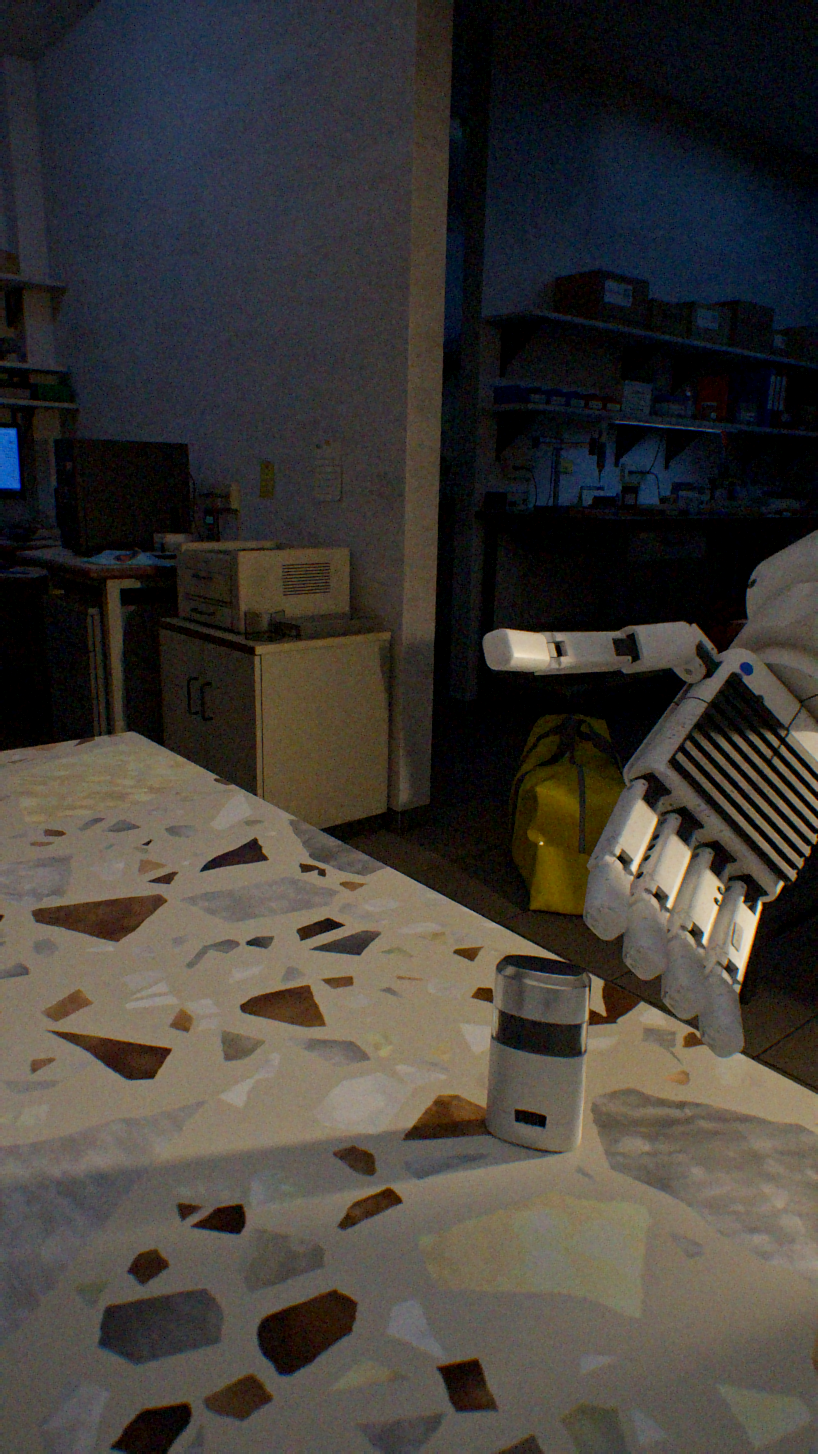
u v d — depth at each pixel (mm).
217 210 3019
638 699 4562
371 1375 255
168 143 3195
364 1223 307
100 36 3461
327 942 493
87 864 584
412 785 2748
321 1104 365
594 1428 243
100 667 2849
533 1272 290
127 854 600
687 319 4204
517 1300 280
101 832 636
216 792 722
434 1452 236
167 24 3087
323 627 2489
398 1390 251
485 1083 380
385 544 2604
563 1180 328
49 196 4035
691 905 356
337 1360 259
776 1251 300
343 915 524
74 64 3661
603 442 3696
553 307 3972
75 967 462
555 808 2201
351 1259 293
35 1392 249
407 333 2408
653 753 382
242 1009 429
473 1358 261
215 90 2926
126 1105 362
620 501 3950
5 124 3971
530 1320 273
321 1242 299
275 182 2753
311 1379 254
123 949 480
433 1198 319
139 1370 255
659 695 4661
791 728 405
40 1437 237
